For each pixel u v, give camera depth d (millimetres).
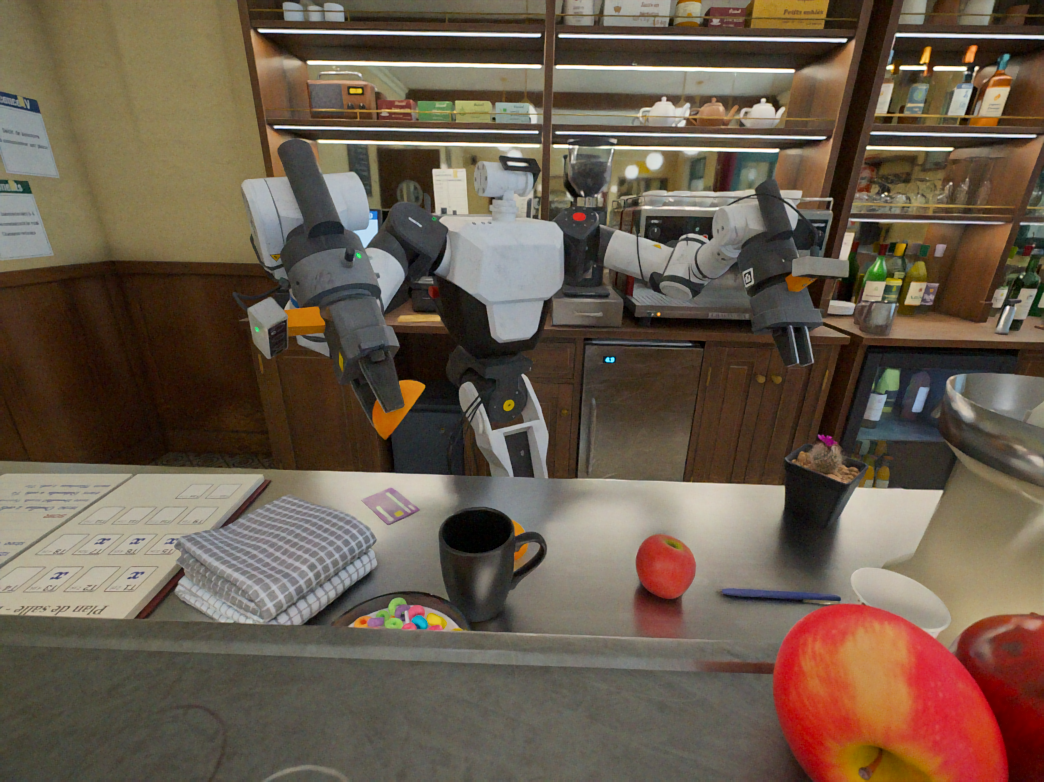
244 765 199
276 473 784
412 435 2037
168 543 592
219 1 1873
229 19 1894
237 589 464
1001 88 1791
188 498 683
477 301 970
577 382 1825
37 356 1930
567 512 699
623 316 1964
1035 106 1793
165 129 2044
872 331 1757
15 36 1817
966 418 423
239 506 684
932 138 1916
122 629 257
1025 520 405
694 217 1682
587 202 1792
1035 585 408
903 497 756
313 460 1985
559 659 247
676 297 1057
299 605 485
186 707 222
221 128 2037
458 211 2104
